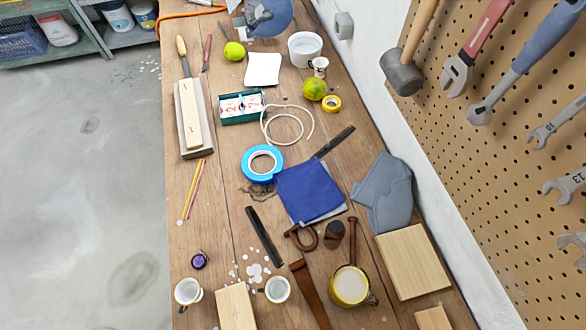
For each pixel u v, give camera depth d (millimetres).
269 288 643
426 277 666
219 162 861
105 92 2224
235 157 868
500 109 426
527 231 429
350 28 917
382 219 739
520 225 439
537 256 422
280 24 1047
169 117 952
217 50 1120
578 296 375
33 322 1421
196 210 783
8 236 1649
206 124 896
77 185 1811
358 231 745
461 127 516
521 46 372
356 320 642
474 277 618
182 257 720
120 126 2048
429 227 755
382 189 797
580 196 344
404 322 638
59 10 2175
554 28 293
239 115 904
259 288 624
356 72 987
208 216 774
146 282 1509
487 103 397
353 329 633
